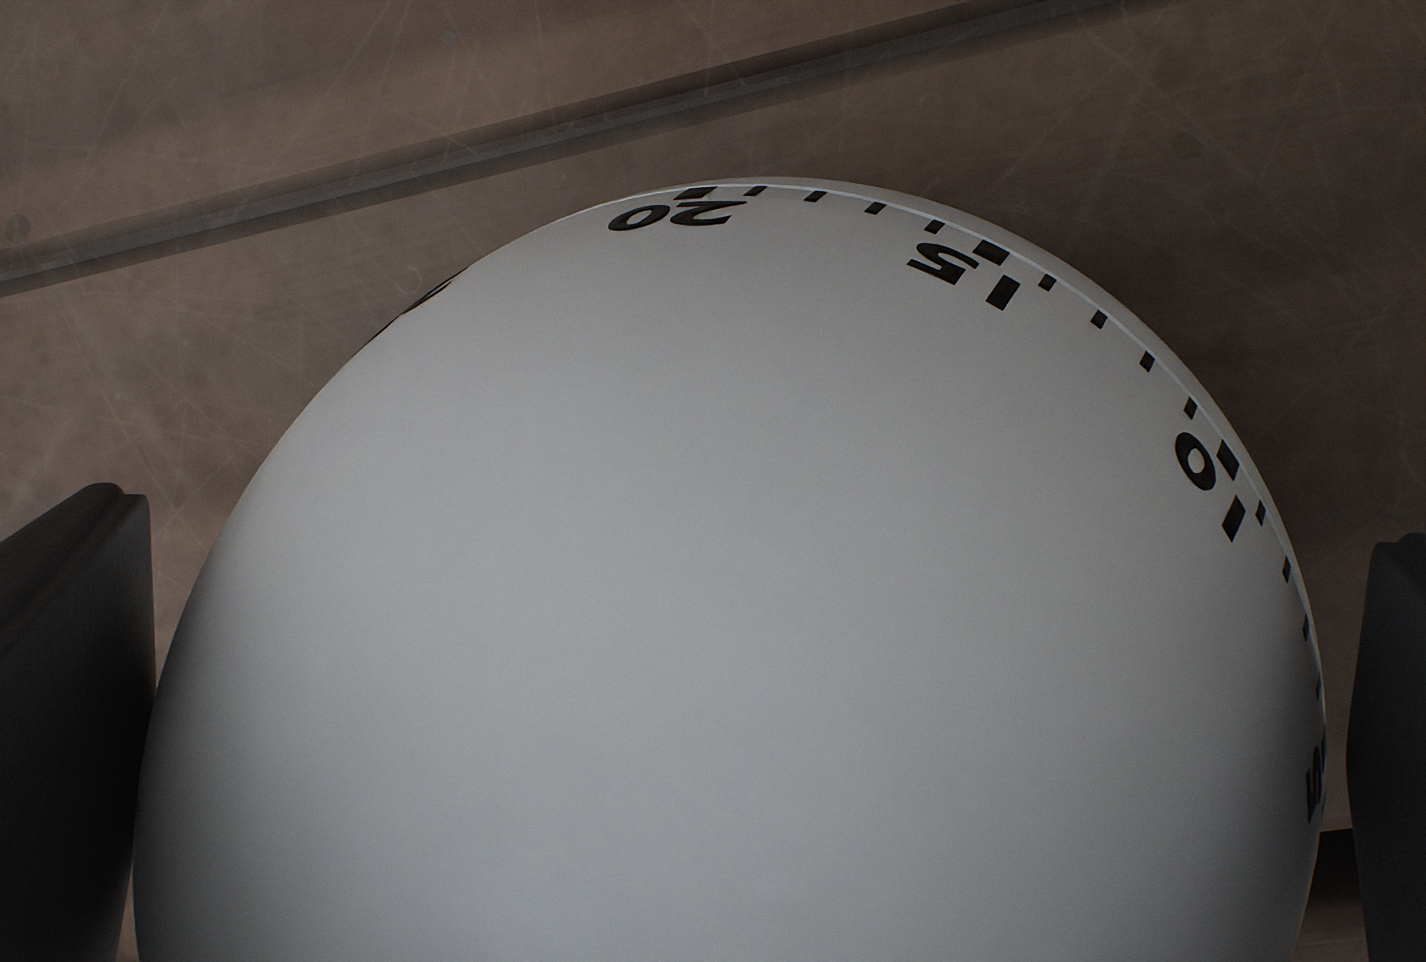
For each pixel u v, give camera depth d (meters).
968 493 0.088
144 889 0.091
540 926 0.077
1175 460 0.098
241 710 0.086
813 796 0.079
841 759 0.079
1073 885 0.083
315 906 0.080
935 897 0.079
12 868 0.085
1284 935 0.099
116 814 0.099
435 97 0.144
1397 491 0.133
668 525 0.083
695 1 0.138
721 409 0.088
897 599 0.083
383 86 0.145
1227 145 0.131
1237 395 0.135
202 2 0.147
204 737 0.088
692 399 0.088
